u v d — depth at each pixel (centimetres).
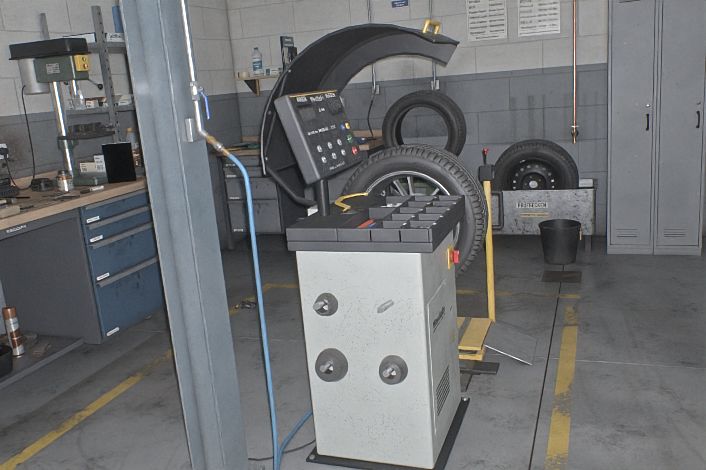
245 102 583.6
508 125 511.2
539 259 461.1
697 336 316.8
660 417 249.5
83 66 347.3
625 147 438.3
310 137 210.8
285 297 425.6
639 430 242.1
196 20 525.3
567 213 465.0
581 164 499.9
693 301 360.9
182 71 196.7
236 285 460.2
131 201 351.7
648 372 285.3
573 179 467.1
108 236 335.3
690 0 405.3
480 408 267.1
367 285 217.2
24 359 313.7
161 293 376.1
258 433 262.4
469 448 239.8
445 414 243.5
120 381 321.0
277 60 563.5
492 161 522.2
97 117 422.0
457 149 483.7
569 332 333.9
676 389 269.0
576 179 467.3
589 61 480.6
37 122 376.9
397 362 215.2
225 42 566.2
